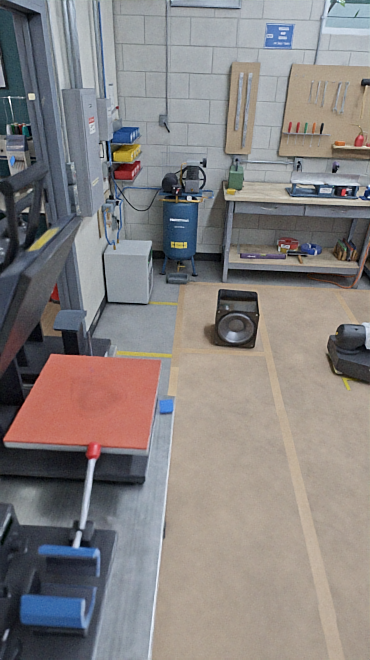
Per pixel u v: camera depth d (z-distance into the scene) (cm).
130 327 332.1
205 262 453.4
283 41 342.4
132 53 352.3
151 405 114.6
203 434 235.0
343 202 354.3
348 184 354.8
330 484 208.4
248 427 240.8
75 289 273.1
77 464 113.8
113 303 366.0
